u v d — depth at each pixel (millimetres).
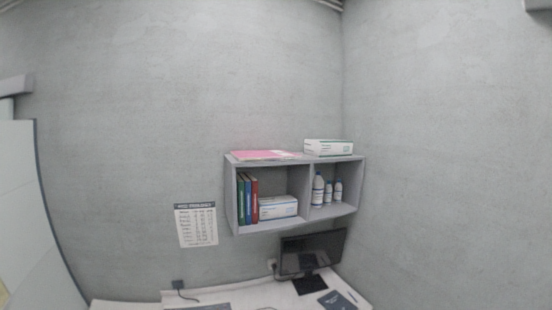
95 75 682
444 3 517
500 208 393
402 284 785
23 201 364
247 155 890
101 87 710
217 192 1041
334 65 1245
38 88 506
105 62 695
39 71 489
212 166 1013
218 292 1076
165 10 778
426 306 603
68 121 642
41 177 528
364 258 1092
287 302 1030
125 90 772
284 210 1014
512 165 360
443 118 659
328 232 1163
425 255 698
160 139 885
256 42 1014
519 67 286
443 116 659
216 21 904
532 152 277
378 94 1016
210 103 966
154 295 925
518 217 309
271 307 979
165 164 910
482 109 478
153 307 852
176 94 889
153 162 882
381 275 938
